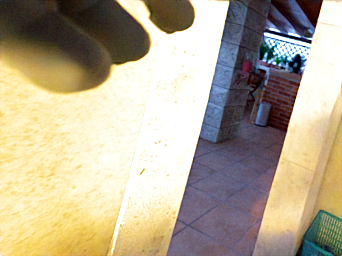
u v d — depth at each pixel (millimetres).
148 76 234
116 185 242
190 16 82
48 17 51
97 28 64
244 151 2848
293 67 4759
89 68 55
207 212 1682
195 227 1530
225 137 3032
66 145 195
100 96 204
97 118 207
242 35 2724
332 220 1657
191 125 301
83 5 62
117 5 68
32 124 175
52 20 51
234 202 1860
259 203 1930
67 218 214
